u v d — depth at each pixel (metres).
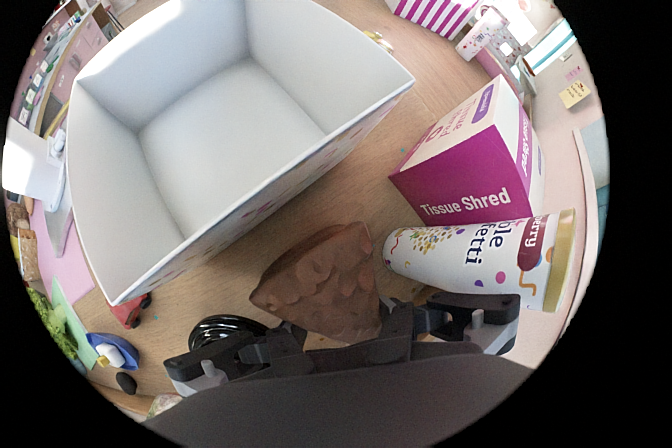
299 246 0.146
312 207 0.176
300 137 0.188
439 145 0.121
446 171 0.118
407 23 0.288
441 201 0.141
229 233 0.086
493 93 0.085
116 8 1.250
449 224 0.147
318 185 0.181
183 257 0.056
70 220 0.116
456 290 0.078
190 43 0.132
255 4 0.120
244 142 0.180
